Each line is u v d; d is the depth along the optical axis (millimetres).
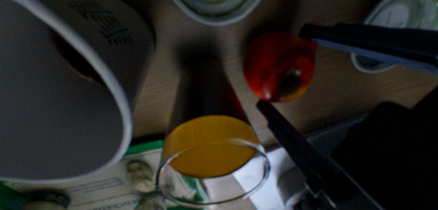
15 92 90
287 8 163
